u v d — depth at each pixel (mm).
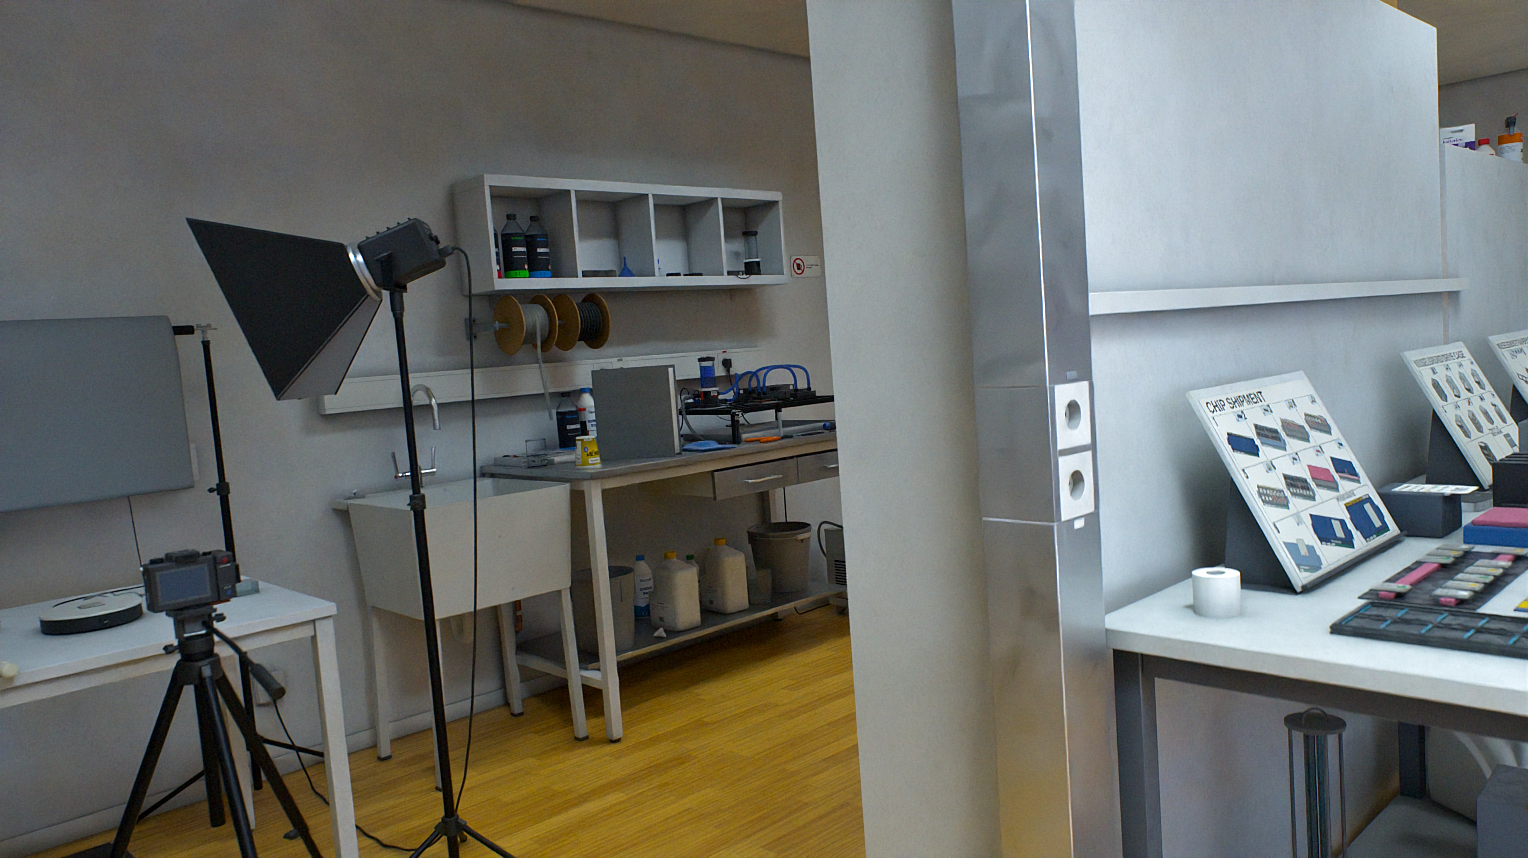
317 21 3546
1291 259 2017
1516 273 3181
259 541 3437
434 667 2499
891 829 1762
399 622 3761
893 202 1614
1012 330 1357
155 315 3227
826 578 5251
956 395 1571
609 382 3765
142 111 3198
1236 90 1845
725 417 4791
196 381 3306
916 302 1604
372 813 3124
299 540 3523
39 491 2794
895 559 1691
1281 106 1978
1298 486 1670
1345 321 2215
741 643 4628
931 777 1688
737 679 4129
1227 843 1850
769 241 4752
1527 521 1711
